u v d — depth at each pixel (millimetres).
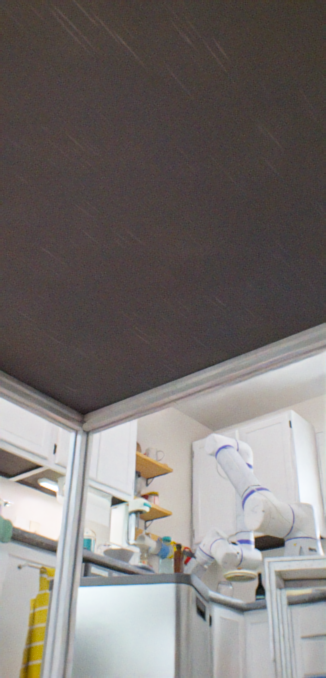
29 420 3148
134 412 1468
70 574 1360
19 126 874
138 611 1935
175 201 981
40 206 996
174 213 1002
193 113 851
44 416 1496
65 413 1530
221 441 3461
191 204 986
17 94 833
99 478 3373
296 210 991
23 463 3188
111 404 1521
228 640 3267
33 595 2458
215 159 913
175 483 4390
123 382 1435
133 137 885
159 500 4194
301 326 1243
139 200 981
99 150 905
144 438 4303
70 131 879
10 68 803
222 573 4367
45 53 785
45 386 1458
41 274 1132
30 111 854
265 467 4146
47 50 782
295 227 1021
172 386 1416
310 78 804
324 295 1162
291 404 4611
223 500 4245
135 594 1966
